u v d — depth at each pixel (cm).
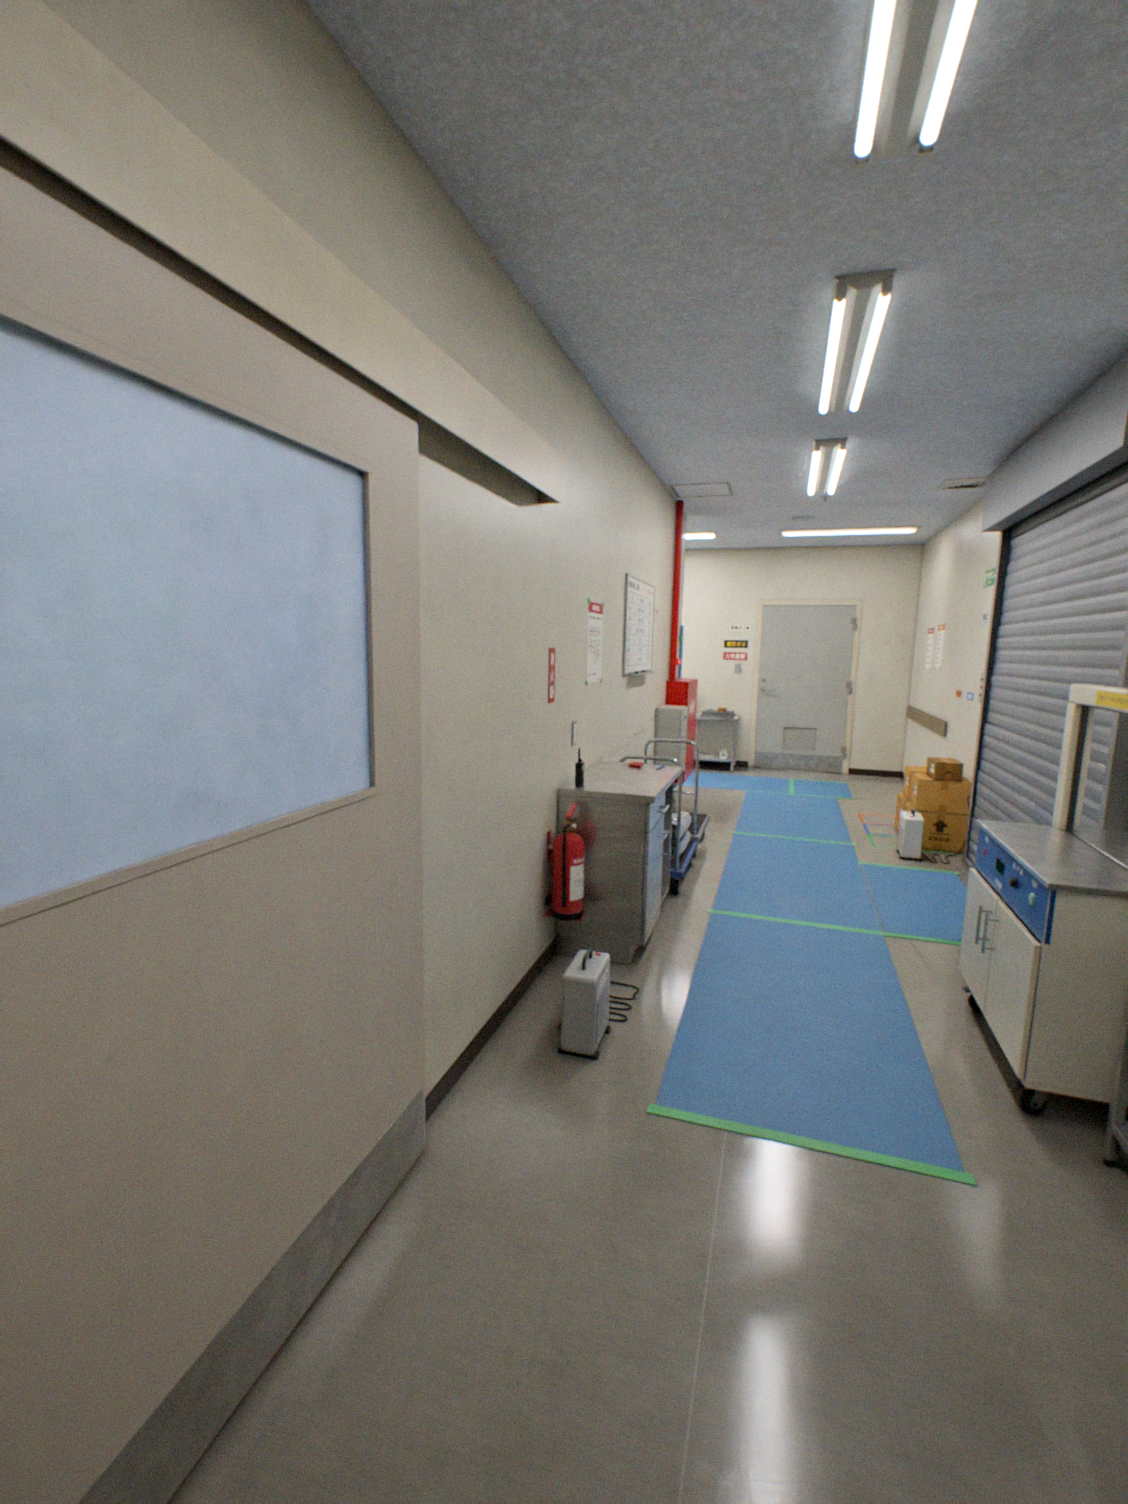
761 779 801.1
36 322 86.7
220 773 122.2
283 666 135.7
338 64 147.1
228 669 122.4
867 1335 152.3
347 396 146.7
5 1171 90.0
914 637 808.3
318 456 141.6
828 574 826.5
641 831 316.0
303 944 144.5
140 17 104.4
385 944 175.5
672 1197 189.1
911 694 807.7
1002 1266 170.3
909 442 413.7
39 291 87.0
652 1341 149.9
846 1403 138.5
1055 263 222.8
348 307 140.4
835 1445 131.2
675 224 206.0
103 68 90.0
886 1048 261.8
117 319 97.0
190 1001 117.0
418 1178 193.9
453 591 212.1
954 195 190.8
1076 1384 143.3
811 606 836.2
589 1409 136.4
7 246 83.3
